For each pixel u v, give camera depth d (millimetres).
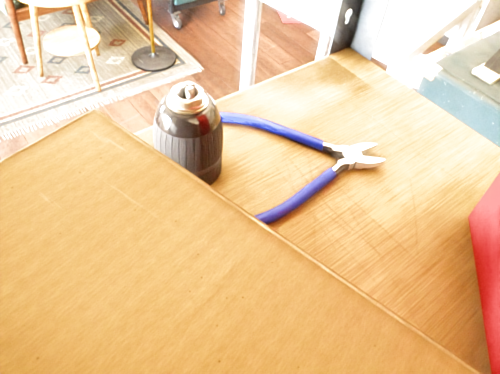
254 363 147
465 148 400
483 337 277
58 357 142
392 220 335
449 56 625
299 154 374
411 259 312
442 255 317
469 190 364
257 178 351
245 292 164
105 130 216
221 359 146
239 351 149
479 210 325
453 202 353
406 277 302
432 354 155
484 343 274
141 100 2318
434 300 292
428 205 349
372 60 2808
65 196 186
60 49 2192
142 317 154
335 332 157
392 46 1252
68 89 2314
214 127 305
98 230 176
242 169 356
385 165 375
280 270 172
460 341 274
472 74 598
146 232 178
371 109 426
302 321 158
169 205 188
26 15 2276
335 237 319
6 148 1996
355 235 322
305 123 403
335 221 329
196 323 154
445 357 155
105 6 2936
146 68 2477
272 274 170
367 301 167
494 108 554
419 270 306
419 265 309
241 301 161
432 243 323
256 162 363
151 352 146
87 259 167
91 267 165
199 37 2796
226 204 192
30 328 148
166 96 305
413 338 158
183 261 170
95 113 224
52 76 2375
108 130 216
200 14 2996
